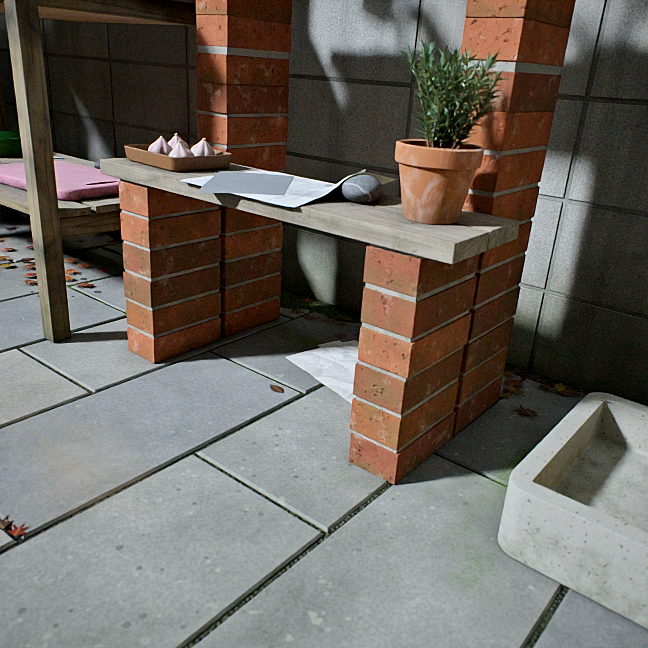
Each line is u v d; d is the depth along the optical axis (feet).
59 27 7.516
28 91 4.149
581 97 4.141
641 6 3.805
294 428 3.897
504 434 3.996
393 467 3.389
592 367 4.536
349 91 5.222
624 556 2.600
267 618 2.558
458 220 3.234
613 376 4.460
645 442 3.613
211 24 4.341
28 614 2.510
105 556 2.815
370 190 3.416
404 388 3.207
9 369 4.382
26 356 4.581
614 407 3.672
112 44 6.985
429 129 3.003
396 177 5.149
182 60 6.362
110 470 3.390
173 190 3.916
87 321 5.239
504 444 3.886
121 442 3.639
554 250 4.503
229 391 4.280
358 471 3.524
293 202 3.366
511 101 3.211
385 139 5.123
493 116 3.271
